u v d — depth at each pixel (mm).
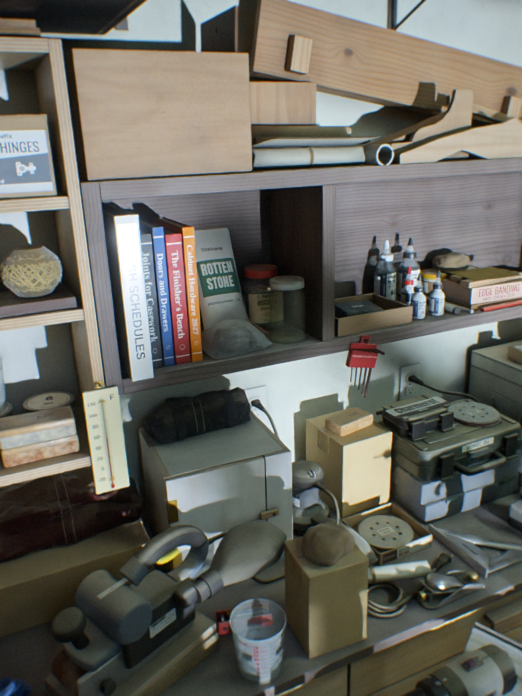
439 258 1588
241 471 1233
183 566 1123
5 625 1161
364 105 1430
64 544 1236
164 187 1041
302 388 1594
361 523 1435
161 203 1291
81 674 953
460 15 1467
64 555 1219
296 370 1569
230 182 1088
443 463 1415
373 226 1532
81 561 1199
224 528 1259
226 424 1360
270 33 1202
